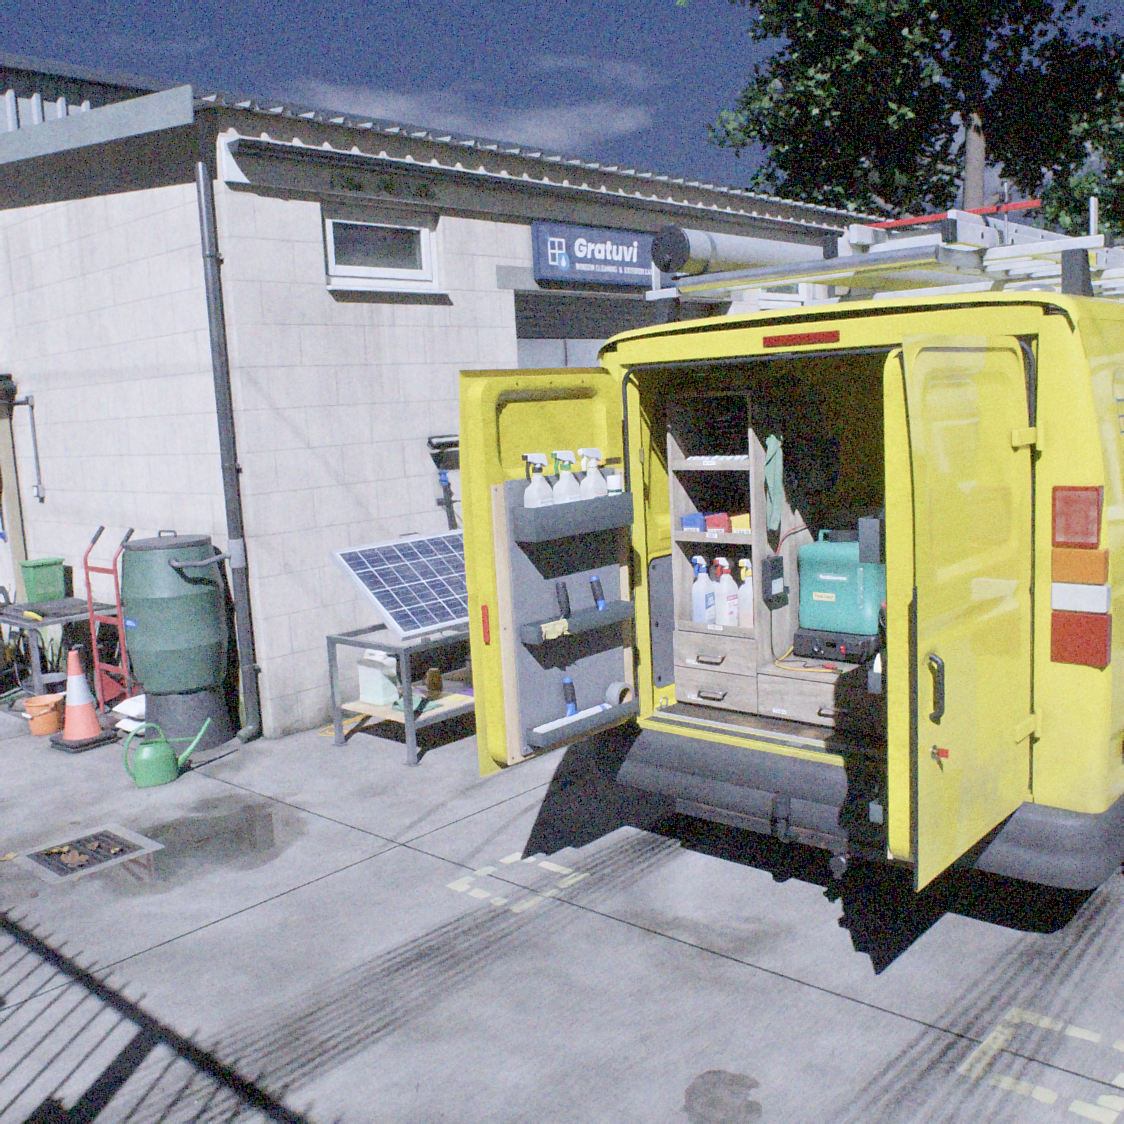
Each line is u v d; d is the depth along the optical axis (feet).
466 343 23.076
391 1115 9.156
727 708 13.794
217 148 18.718
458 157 22.624
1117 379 10.575
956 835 9.227
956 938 11.570
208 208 18.761
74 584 24.814
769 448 12.994
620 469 12.990
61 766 19.136
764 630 13.516
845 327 11.334
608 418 12.840
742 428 14.130
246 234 19.126
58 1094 9.628
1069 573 10.064
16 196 24.152
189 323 20.057
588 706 12.737
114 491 22.897
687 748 13.037
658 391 14.027
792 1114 8.886
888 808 8.943
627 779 13.739
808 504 14.138
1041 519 10.196
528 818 15.660
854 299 16.435
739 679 13.612
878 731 12.444
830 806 11.843
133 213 20.866
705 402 14.394
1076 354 9.879
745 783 12.521
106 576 23.685
